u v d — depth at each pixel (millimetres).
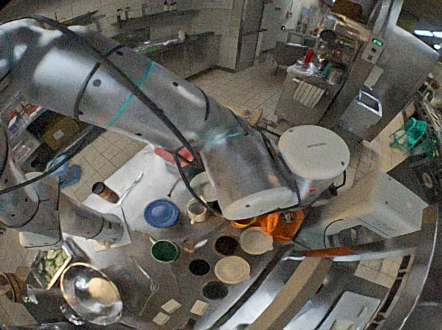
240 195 208
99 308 366
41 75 68
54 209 269
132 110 144
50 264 413
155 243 517
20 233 150
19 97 915
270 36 2797
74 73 88
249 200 202
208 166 258
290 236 591
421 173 878
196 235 607
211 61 2777
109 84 115
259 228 588
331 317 435
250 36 2479
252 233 580
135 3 1228
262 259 578
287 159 210
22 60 51
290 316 258
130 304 421
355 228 902
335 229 722
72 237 533
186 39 2028
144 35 1813
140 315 399
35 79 67
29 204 158
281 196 214
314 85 1482
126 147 1875
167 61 2004
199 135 212
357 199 538
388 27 542
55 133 1431
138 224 615
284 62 2800
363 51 865
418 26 1074
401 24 1115
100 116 135
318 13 3776
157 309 429
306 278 321
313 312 462
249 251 540
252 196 202
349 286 521
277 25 2635
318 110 1696
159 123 170
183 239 602
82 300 357
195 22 2267
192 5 1907
